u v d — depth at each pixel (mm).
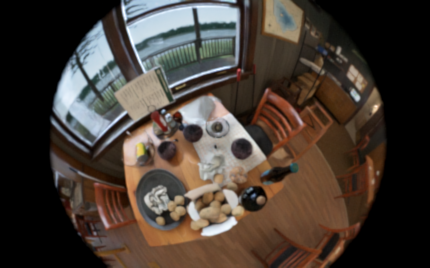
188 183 484
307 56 1004
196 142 592
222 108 721
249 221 907
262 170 495
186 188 471
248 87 1123
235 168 482
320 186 947
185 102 782
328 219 589
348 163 948
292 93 856
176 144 597
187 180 492
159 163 541
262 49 709
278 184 449
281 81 1095
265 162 515
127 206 858
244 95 1214
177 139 604
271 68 1000
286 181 1095
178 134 632
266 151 836
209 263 601
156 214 388
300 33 510
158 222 338
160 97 463
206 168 478
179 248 719
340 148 1169
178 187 469
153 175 500
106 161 688
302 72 1414
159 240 308
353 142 1146
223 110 710
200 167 483
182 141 605
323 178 994
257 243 732
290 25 417
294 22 360
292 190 1022
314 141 785
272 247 654
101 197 358
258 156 530
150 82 373
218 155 503
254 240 762
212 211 263
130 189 452
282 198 994
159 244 292
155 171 502
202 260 629
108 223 246
